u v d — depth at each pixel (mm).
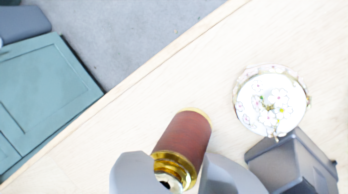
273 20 203
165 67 256
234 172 132
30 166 449
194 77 251
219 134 271
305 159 199
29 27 1194
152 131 299
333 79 207
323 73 208
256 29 211
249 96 186
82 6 1246
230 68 235
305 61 209
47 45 1152
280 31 205
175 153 191
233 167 141
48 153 399
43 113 967
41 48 1118
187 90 260
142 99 282
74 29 1325
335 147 235
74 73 1229
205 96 256
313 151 217
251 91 184
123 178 112
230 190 124
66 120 1041
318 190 184
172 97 269
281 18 200
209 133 249
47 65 1104
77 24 1305
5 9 1104
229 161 155
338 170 245
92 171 377
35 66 1042
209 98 256
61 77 1144
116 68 1352
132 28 1217
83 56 1387
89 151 356
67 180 418
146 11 1156
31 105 935
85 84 1248
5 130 787
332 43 194
